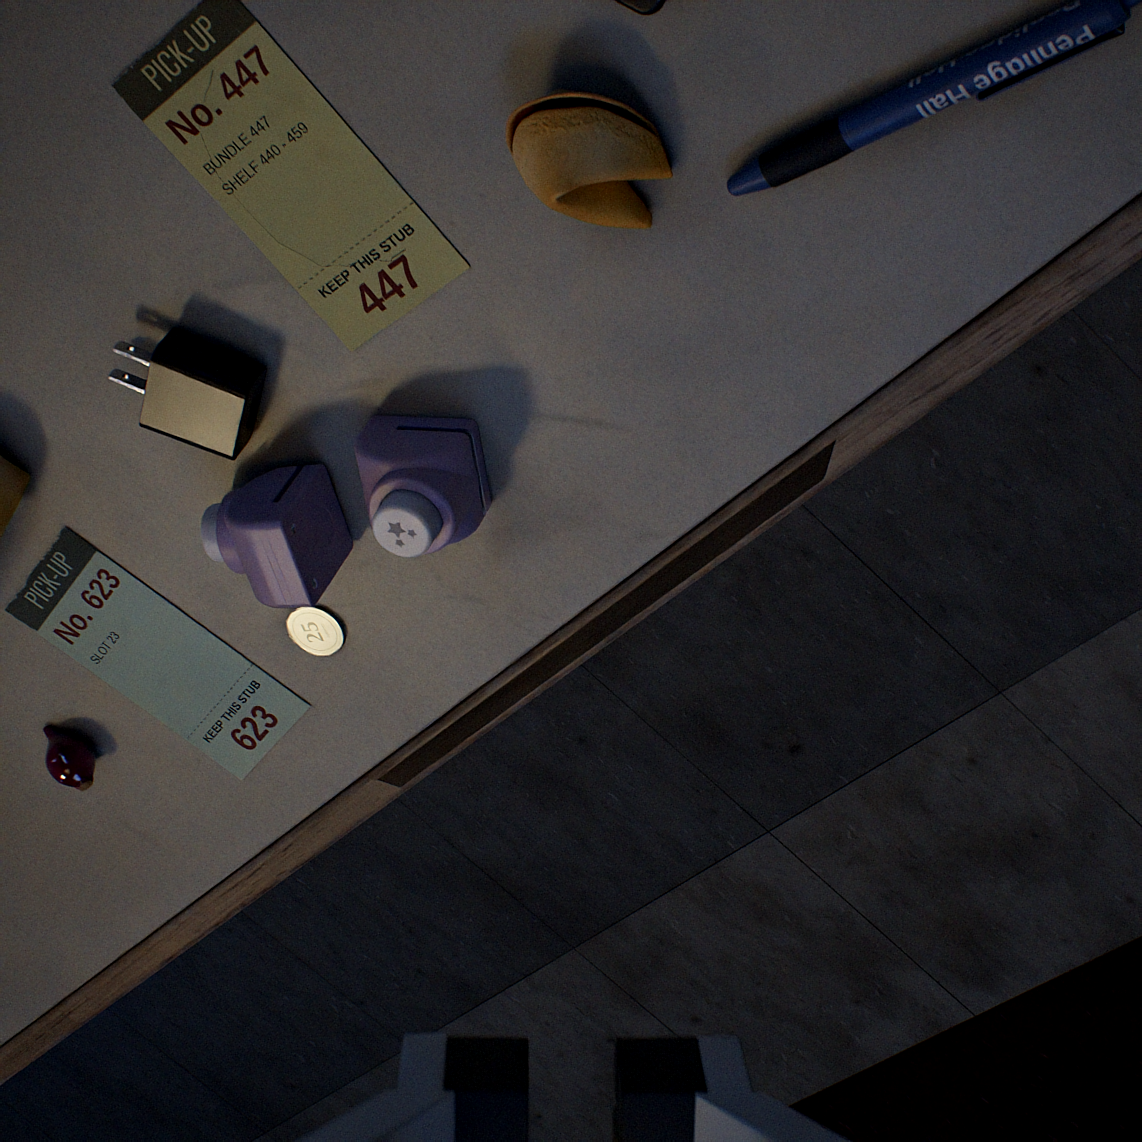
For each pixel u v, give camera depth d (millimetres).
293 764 858
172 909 935
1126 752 1887
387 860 2255
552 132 626
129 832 913
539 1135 2461
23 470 801
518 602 772
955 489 1776
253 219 706
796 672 1942
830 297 661
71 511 810
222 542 754
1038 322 645
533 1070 2393
